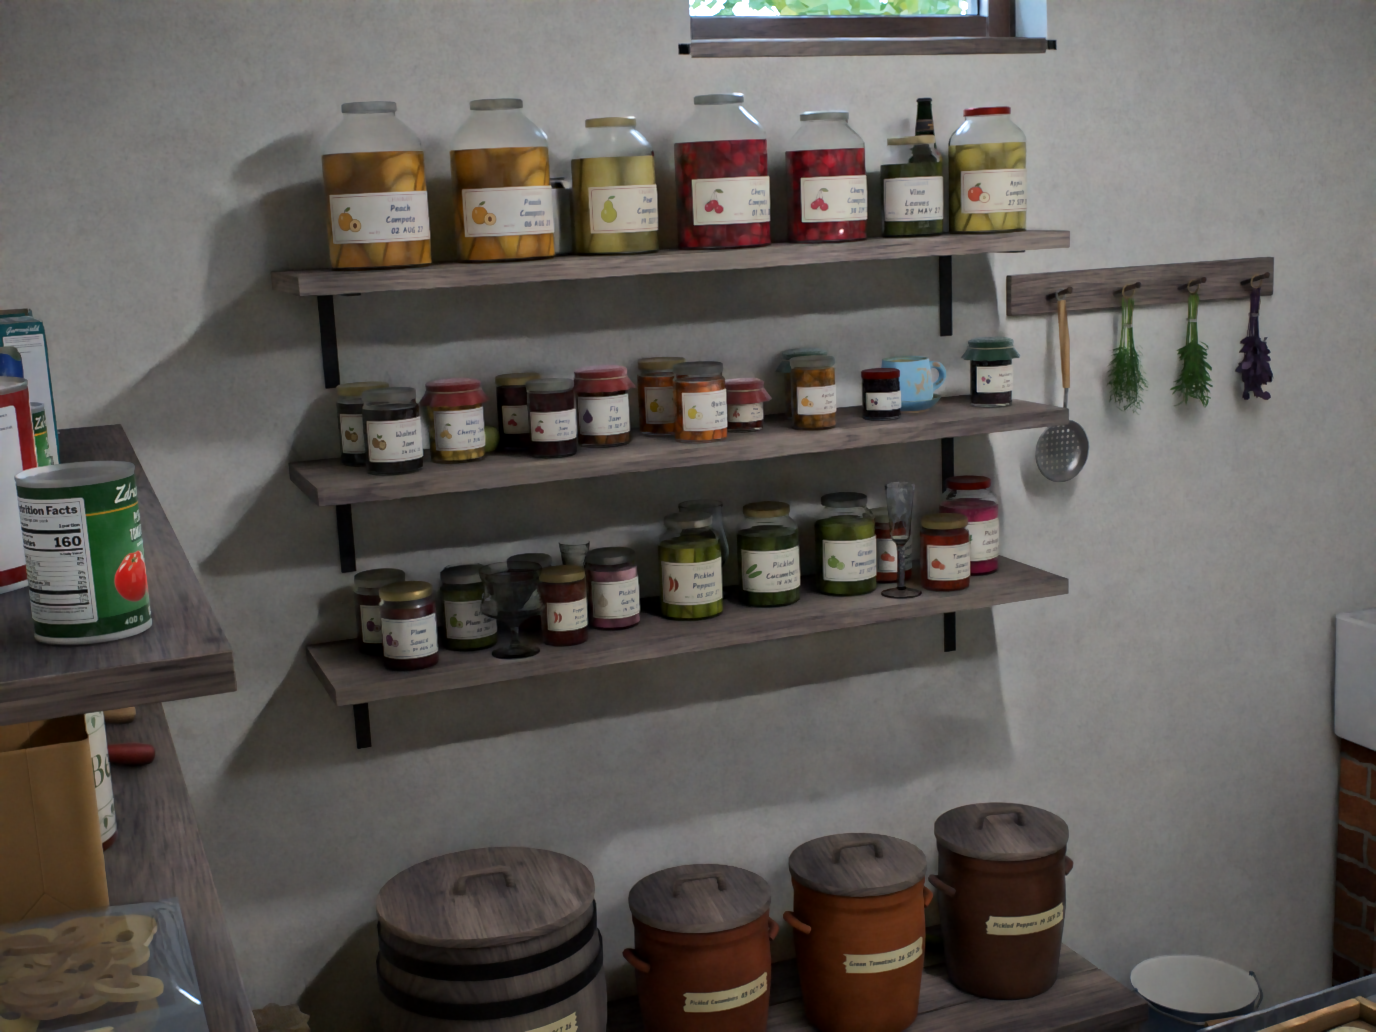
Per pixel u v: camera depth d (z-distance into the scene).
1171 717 3.326
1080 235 3.048
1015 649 3.153
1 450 1.207
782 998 2.922
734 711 2.945
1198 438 3.232
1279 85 3.160
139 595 1.080
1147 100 3.053
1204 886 3.437
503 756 2.791
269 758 2.639
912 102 2.871
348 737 2.683
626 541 2.809
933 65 2.875
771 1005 2.906
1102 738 3.269
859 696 3.038
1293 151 3.200
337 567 2.628
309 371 2.558
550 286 2.681
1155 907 3.396
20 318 1.757
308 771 2.667
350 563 2.627
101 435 2.073
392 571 2.576
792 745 3.002
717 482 2.855
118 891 1.455
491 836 2.808
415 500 2.657
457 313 2.631
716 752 2.945
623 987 2.956
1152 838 3.362
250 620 2.590
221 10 2.420
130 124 2.400
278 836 2.667
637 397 2.772
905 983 2.753
